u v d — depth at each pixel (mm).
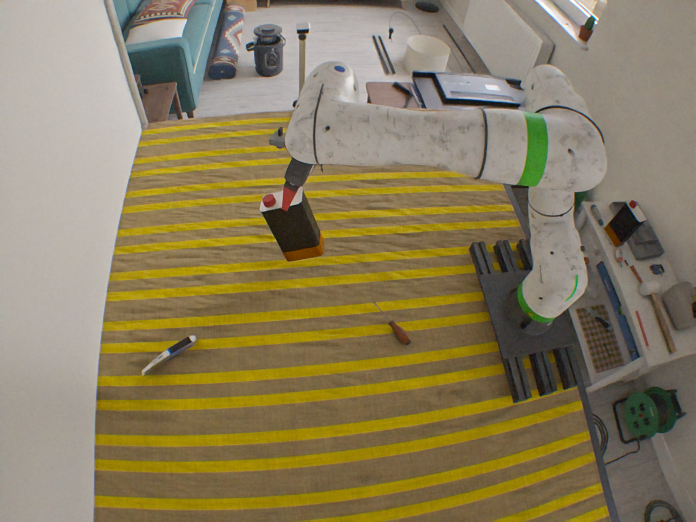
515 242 1262
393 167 1388
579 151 556
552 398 997
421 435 935
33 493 576
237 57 2902
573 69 2110
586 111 597
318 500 839
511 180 614
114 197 1156
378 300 1120
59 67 767
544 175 587
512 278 1135
